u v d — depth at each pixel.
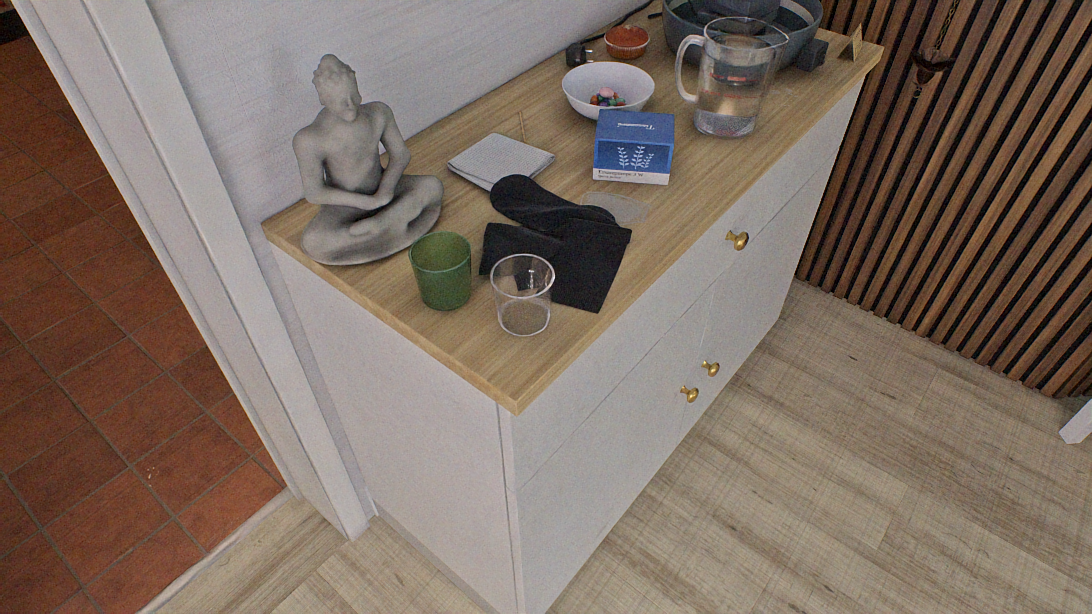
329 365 1.101
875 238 1.812
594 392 0.937
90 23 0.661
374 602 1.402
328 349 1.053
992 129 1.479
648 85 1.097
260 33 0.801
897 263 1.825
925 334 1.879
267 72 0.831
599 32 1.327
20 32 3.308
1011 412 1.723
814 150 1.284
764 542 1.487
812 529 1.508
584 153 1.033
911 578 1.431
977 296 1.718
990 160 1.529
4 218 2.296
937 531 1.503
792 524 1.516
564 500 1.062
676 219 0.921
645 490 1.576
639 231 0.904
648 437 1.305
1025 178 1.503
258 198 0.905
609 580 1.431
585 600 1.402
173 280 1.053
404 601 1.403
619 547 1.481
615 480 1.258
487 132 1.076
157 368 1.839
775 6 1.217
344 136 0.791
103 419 1.723
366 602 1.402
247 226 0.911
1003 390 1.772
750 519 1.525
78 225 2.267
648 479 1.485
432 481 1.094
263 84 0.834
